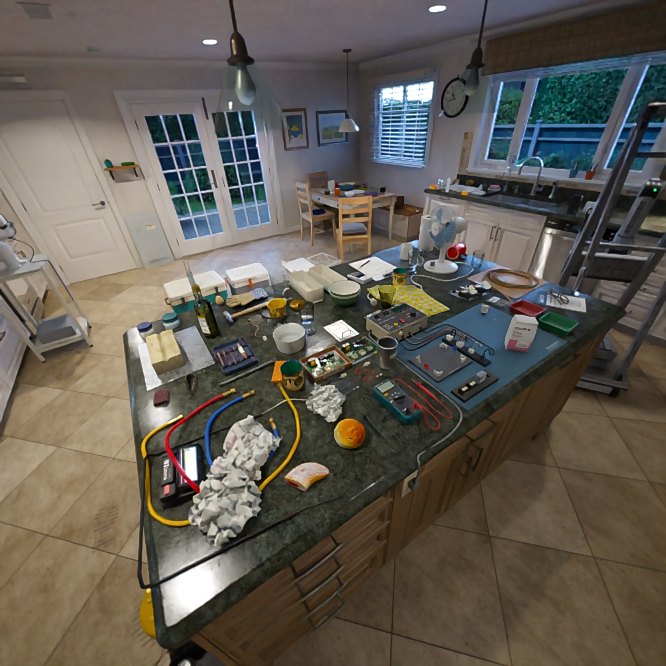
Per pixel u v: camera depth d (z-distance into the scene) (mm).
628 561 1416
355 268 2054
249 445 953
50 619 1351
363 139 5522
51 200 3801
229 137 4516
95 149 3800
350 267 2075
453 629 1261
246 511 776
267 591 821
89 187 3934
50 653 1263
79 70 3433
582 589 1343
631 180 2849
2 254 2503
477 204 3480
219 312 1674
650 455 1826
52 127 3528
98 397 2455
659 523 1534
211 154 4486
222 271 4392
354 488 851
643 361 2474
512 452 1763
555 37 2848
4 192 3542
